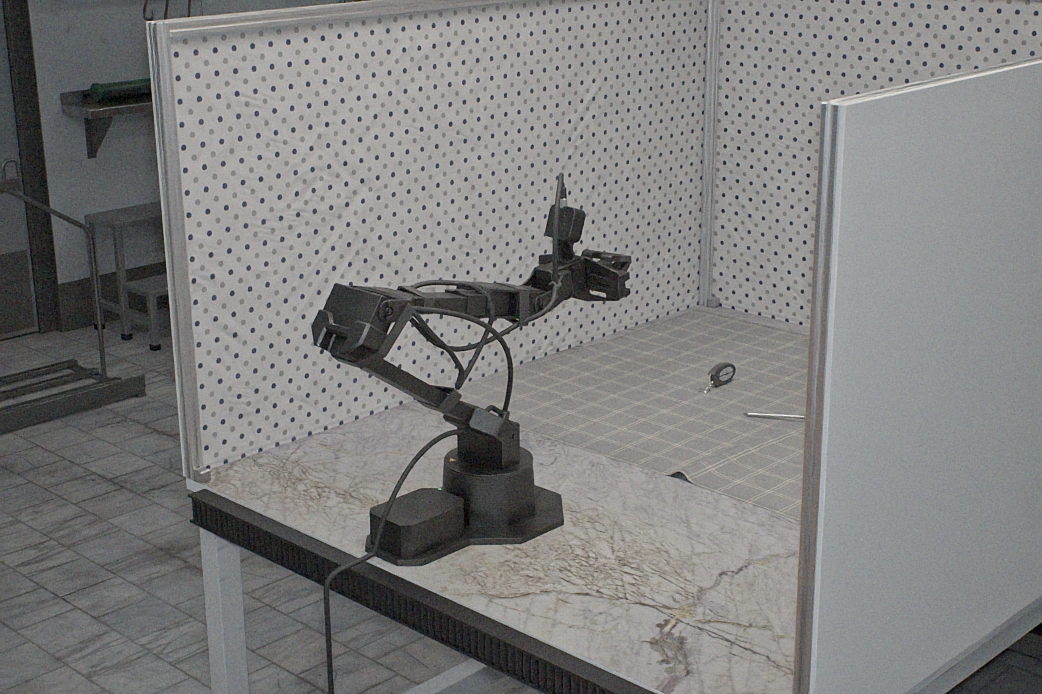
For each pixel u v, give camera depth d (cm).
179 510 402.0
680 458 233.6
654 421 248.8
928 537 165.2
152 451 441.8
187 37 213.7
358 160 240.3
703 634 181.4
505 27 257.4
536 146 268.7
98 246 555.4
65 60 531.6
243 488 224.4
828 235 140.8
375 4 233.9
